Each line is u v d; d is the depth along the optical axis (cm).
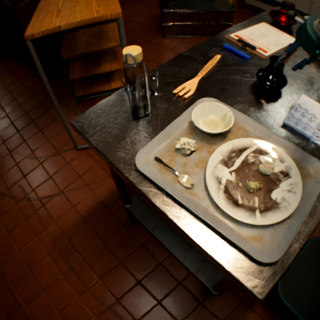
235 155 68.9
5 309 126.7
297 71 90.5
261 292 50.1
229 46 98.2
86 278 138.3
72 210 162.9
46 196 169.9
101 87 218.6
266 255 53.6
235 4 308.2
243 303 124.4
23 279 138.1
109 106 84.5
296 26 113.0
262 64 93.2
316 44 50.1
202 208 62.0
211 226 59.8
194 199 63.7
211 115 77.0
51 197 169.2
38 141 198.3
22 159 189.7
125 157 72.5
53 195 170.0
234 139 73.1
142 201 135.4
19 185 176.3
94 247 148.5
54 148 192.8
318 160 65.2
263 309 121.1
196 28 259.6
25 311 126.7
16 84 247.4
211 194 61.8
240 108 80.2
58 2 129.4
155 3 332.5
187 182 66.2
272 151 67.9
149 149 72.0
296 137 72.5
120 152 73.6
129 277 137.7
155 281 135.6
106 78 225.3
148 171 68.1
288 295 101.8
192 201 63.1
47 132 202.9
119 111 82.8
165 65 95.2
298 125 72.7
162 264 140.8
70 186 173.1
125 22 301.3
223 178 65.4
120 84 218.7
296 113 75.8
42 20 115.4
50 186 174.1
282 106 79.9
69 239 152.2
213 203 62.7
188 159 70.4
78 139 196.0
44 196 170.0
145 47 261.7
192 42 262.5
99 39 191.0
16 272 140.6
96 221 157.8
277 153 67.4
